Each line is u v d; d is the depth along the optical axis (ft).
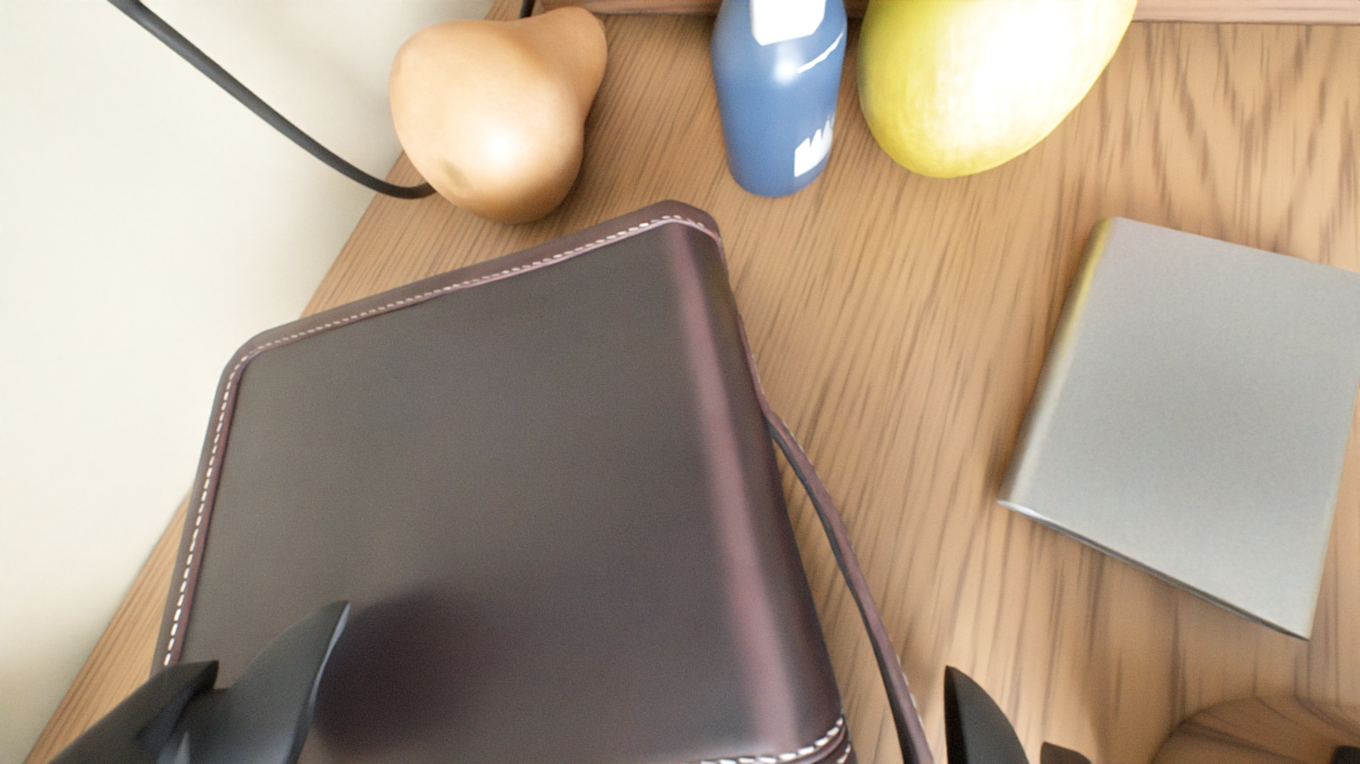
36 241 0.427
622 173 0.580
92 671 0.519
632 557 0.267
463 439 0.323
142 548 0.564
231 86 0.428
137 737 0.169
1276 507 0.298
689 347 0.304
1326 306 0.328
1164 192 0.412
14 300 0.425
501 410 0.324
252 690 0.207
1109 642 0.319
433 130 0.413
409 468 0.326
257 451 0.366
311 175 0.622
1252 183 0.397
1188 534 0.304
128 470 0.532
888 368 0.418
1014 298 0.412
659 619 0.252
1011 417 0.381
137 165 0.473
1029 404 0.371
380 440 0.340
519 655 0.264
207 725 0.209
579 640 0.259
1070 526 0.321
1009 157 0.388
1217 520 0.303
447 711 0.263
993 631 0.336
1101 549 0.334
